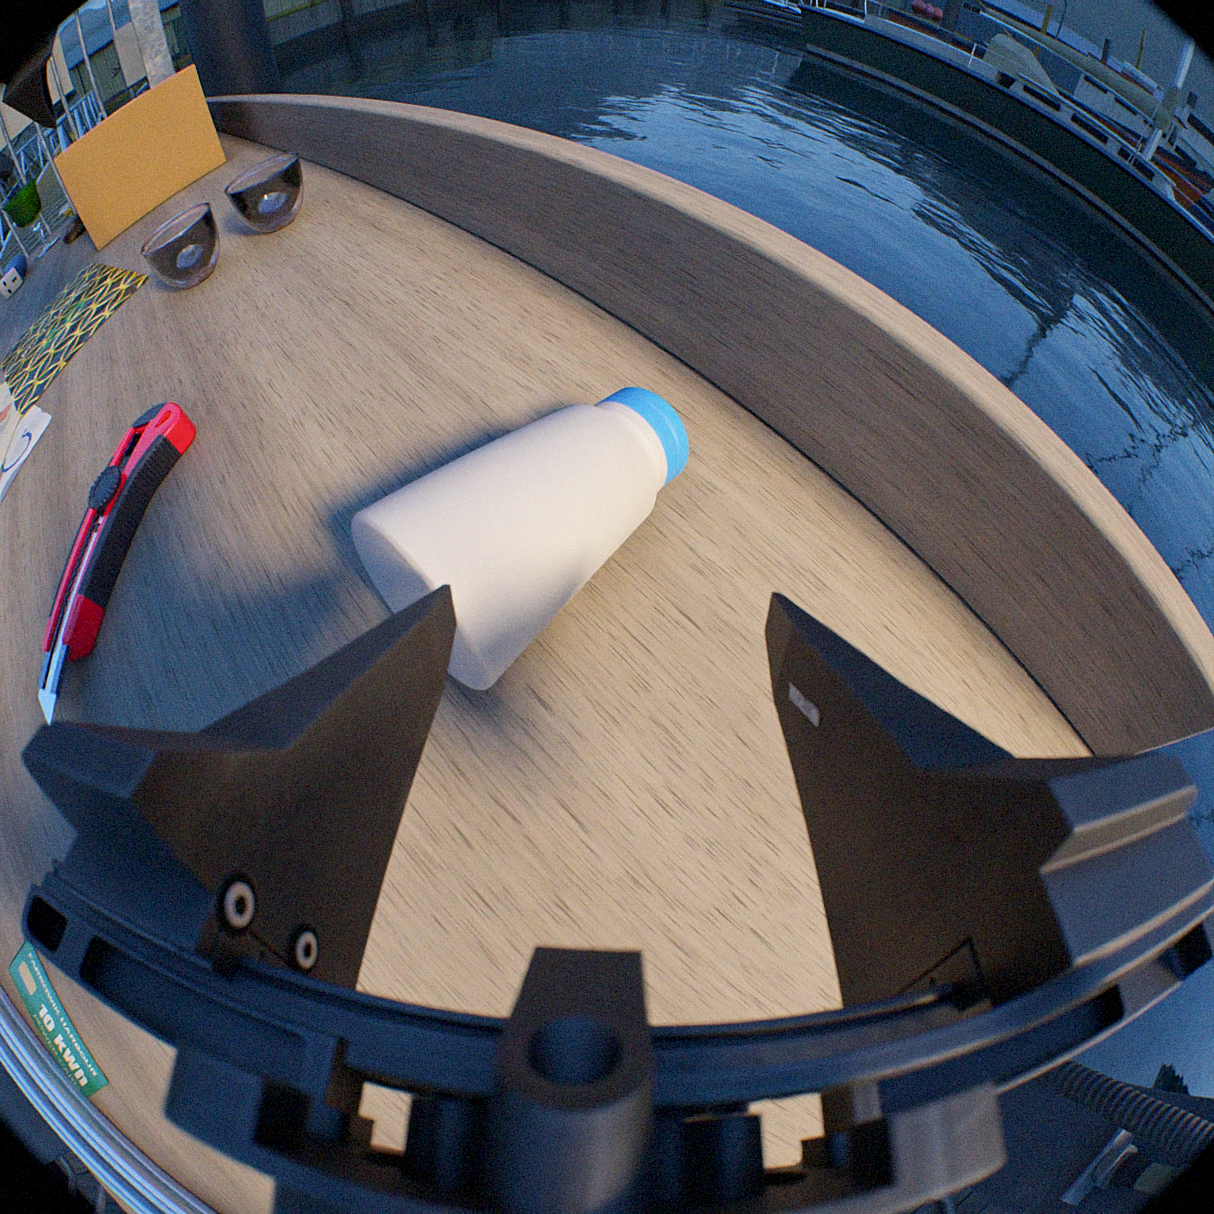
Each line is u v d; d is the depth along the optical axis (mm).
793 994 143
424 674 97
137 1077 99
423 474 213
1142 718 139
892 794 64
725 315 198
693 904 156
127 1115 85
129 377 248
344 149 308
